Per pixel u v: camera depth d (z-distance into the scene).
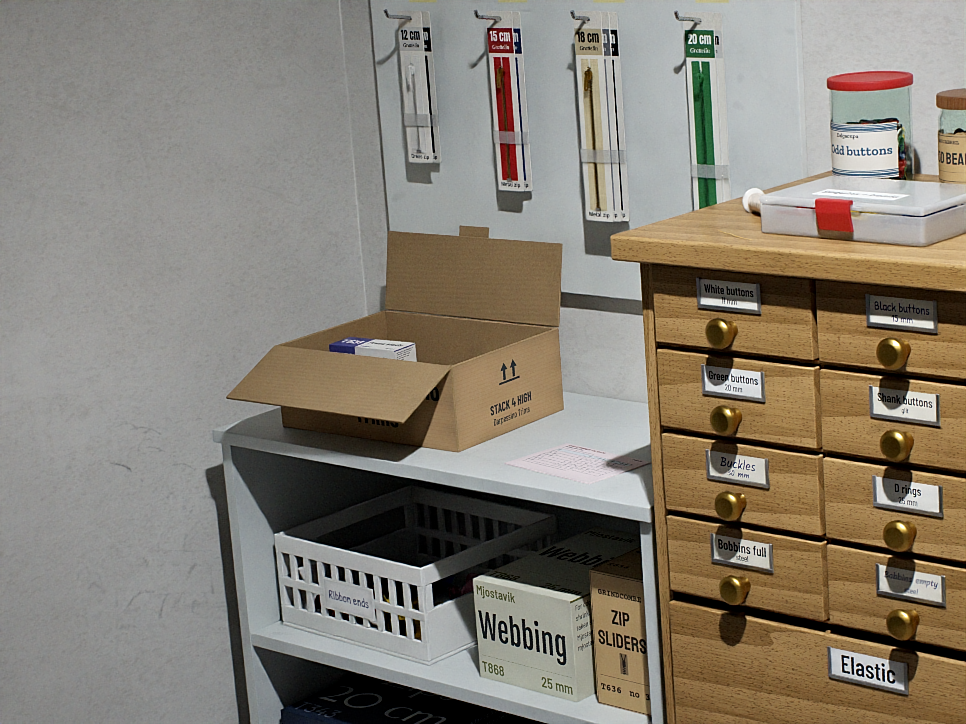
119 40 3.000
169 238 3.096
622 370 3.090
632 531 3.123
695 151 2.867
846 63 2.753
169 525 3.148
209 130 3.129
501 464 2.833
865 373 2.335
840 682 2.434
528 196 3.104
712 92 2.829
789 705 2.486
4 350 2.914
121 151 3.021
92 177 2.990
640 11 2.912
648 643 2.678
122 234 3.036
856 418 2.346
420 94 3.151
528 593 2.845
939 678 2.349
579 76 2.941
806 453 2.406
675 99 2.906
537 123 3.065
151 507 3.120
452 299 3.145
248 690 3.187
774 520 2.444
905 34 2.691
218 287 3.170
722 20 2.832
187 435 3.155
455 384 2.880
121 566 3.092
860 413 2.341
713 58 2.817
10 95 2.882
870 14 2.716
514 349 2.966
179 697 3.193
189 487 3.167
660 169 2.947
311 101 3.264
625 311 3.064
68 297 2.981
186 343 3.137
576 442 2.904
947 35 2.655
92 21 2.965
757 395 2.421
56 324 2.971
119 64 3.004
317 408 2.898
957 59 2.653
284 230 3.251
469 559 3.021
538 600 2.836
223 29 3.130
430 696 3.201
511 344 2.964
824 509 2.410
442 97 3.168
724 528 2.491
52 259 2.956
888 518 2.347
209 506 3.198
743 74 2.830
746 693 2.522
